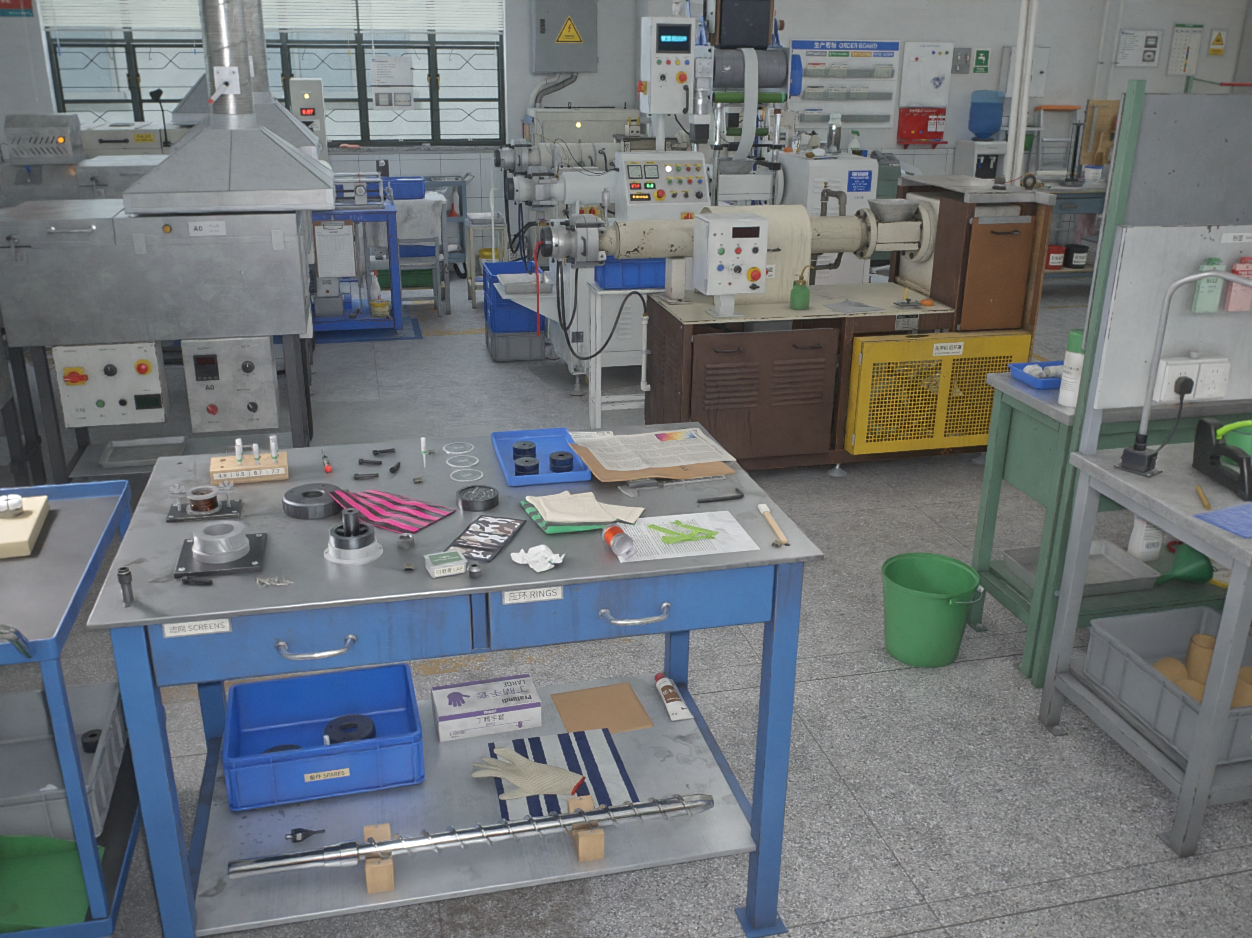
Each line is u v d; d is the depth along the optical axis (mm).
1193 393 2642
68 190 5066
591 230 4307
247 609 1731
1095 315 2749
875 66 8975
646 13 8133
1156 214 2714
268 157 3852
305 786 2289
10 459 4079
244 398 4030
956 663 3245
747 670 3198
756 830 2181
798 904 2324
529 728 2560
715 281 4164
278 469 2233
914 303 4488
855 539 4058
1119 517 4274
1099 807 2630
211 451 4344
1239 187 2742
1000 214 4454
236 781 2236
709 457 2379
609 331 5697
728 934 2243
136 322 3876
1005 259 4419
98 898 1923
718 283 4170
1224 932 2255
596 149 7423
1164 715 2567
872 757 2810
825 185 4778
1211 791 2418
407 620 1836
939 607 3122
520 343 6255
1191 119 2646
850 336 4407
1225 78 9751
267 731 2518
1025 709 3021
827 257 5831
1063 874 2414
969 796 2666
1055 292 8253
